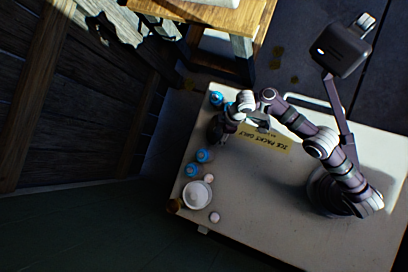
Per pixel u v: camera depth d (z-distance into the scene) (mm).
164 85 1788
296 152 883
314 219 855
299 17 1727
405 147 806
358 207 571
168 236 997
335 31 459
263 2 927
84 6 903
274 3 1554
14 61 795
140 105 1544
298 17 1729
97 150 1326
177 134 1881
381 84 1582
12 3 738
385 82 1577
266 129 634
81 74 1063
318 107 1660
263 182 902
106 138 1364
